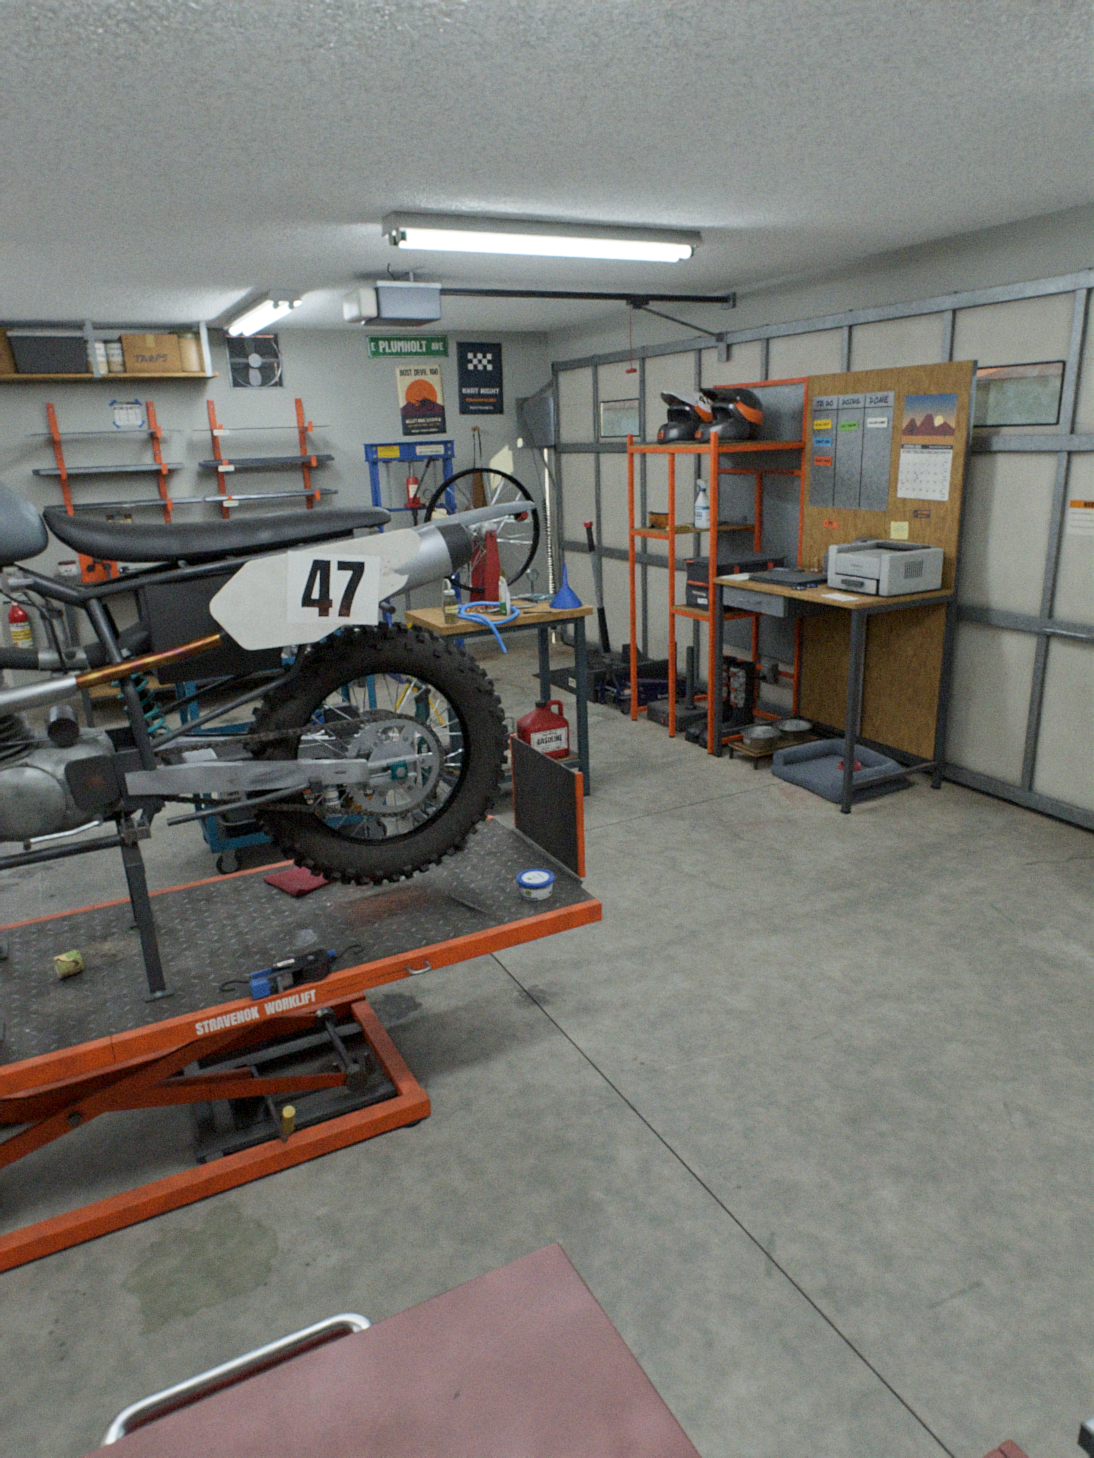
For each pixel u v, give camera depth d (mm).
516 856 2730
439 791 4674
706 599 4909
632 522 5331
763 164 2817
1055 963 3006
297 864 2394
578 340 6846
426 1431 333
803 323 4818
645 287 5164
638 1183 2197
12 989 2156
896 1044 2648
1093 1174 2170
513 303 5582
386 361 6729
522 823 2862
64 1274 2016
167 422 6189
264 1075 2625
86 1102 2105
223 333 6214
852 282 4560
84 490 6068
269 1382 352
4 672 6108
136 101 2094
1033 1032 2676
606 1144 2321
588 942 3240
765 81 2130
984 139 2648
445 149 2532
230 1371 388
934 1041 2655
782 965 3056
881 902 3429
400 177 2798
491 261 4218
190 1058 2191
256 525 2093
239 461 6208
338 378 6609
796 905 3432
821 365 4804
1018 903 3384
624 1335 1830
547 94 2160
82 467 5866
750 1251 2005
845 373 4484
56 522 1935
